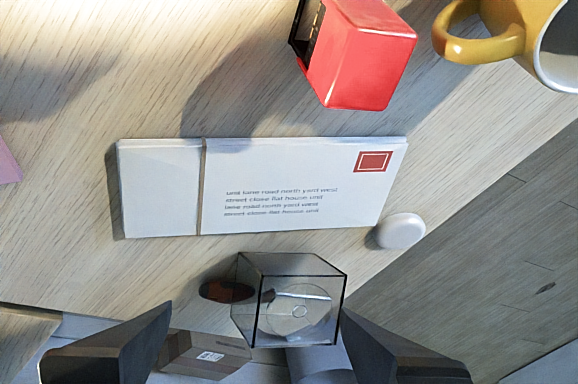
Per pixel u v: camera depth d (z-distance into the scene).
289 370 1.879
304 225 0.504
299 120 0.429
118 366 0.209
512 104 0.460
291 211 0.487
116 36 0.350
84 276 0.518
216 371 1.696
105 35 0.348
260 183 0.454
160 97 0.390
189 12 0.348
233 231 0.492
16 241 0.467
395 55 0.292
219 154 0.422
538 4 0.285
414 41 0.289
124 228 0.462
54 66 0.357
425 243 1.808
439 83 0.428
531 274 2.093
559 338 2.591
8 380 0.681
